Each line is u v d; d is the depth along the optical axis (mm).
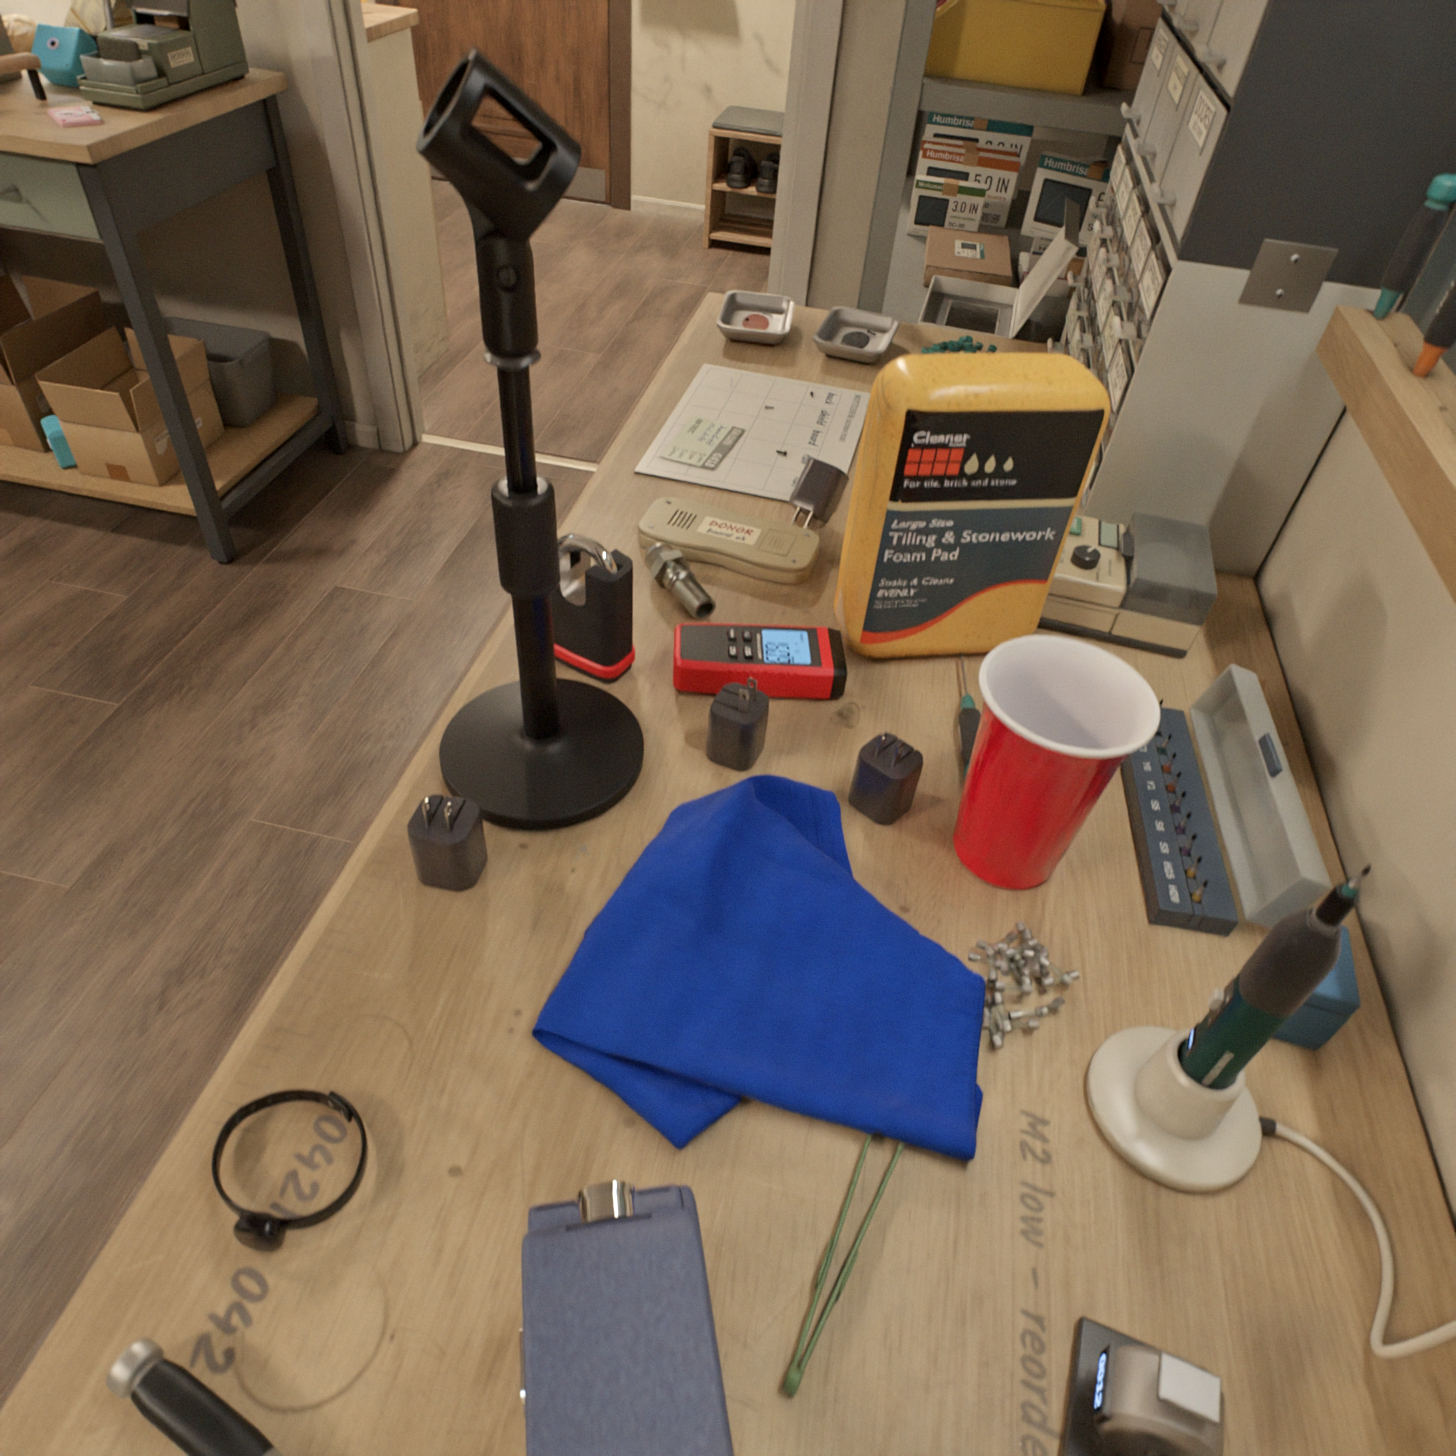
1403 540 646
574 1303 278
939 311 1408
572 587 676
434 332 3028
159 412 2160
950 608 710
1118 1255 451
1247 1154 479
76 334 2280
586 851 596
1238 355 751
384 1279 422
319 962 529
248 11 2033
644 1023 499
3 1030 1422
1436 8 598
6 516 2324
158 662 2001
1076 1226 459
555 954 543
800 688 697
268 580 2221
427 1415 389
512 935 550
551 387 3006
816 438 989
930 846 619
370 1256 428
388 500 2491
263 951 1544
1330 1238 463
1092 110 1107
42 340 2194
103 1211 1259
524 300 440
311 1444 380
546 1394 262
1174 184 764
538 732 621
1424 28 605
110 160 1708
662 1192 342
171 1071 1396
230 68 1963
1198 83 752
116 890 1605
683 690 699
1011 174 1675
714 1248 441
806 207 2047
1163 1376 361
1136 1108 490
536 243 3891
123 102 1776
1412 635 614
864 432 655
